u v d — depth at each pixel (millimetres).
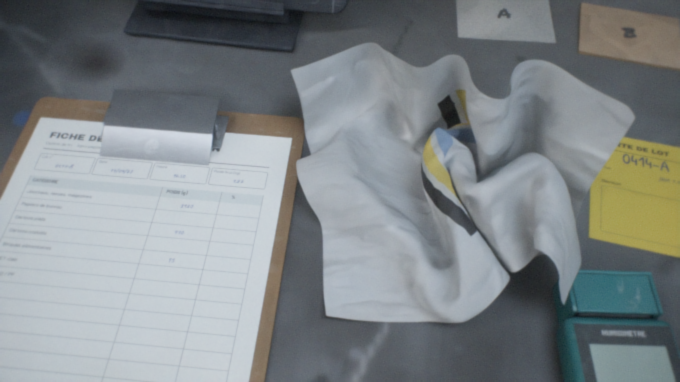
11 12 584
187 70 543
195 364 391
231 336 401
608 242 447
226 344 398
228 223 450
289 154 487
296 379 389
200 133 483
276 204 460
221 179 472
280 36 558
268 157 485
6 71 540
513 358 398
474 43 565
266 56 554
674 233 451
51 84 532
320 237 448
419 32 573
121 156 483
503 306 418
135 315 409
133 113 491
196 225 449
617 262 438
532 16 585
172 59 550
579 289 394
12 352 394
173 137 483
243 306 413
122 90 499
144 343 398
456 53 557
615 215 460
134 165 479
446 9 592
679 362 368
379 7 593
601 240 448
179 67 545
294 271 432
